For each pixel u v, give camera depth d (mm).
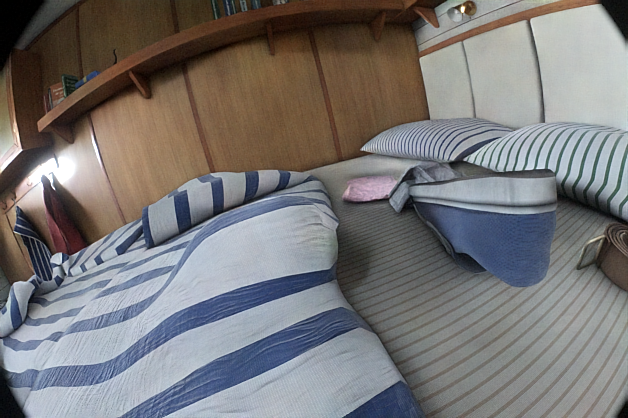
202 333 151
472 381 115
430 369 136
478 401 100
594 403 51
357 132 1093
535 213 109
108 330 172
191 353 136
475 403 100
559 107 418
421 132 649
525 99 530
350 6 720
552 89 415
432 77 942
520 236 117
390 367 118
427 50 915
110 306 216
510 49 490
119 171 883
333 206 509
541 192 104
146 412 91
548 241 109
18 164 550
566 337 104
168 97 838
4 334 170
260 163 1048
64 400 82
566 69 338
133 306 207
